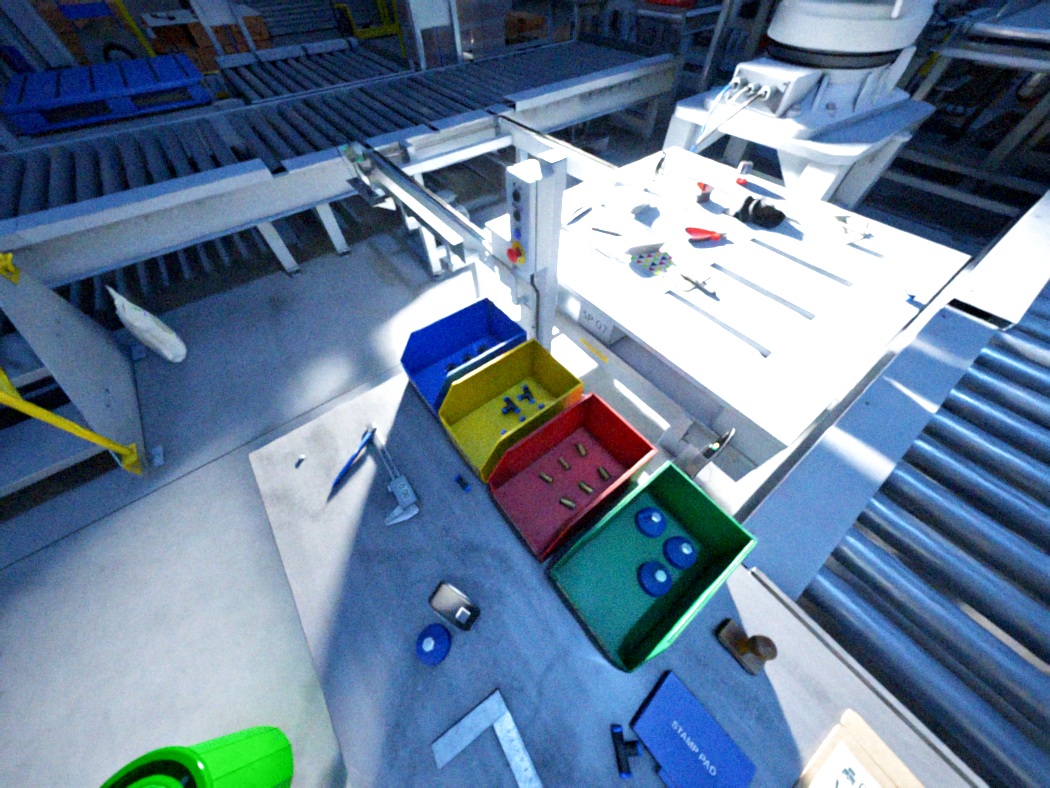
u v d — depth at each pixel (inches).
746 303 40.47
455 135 92.20
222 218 78.14
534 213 31.31
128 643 47.60
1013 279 50.58
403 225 109.98
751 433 32.68
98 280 95.32
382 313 85.87
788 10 68.35
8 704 44.24
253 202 79.61
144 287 93.27
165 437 66.26
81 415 59.78
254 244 104.78
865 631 28.29
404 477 25.25
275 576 52.00
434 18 122.95
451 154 88.34
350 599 21.23
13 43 109.89
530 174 29.78
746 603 20.79
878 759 16.93
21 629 48.81
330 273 95.79
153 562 53.46
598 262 45.66
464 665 19.29
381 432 28.03
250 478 61.13
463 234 64.81
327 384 73.11
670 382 40.27
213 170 75.38
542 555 20.11
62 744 42.01
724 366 35.00
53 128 96.27
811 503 33.23
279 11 272.75
